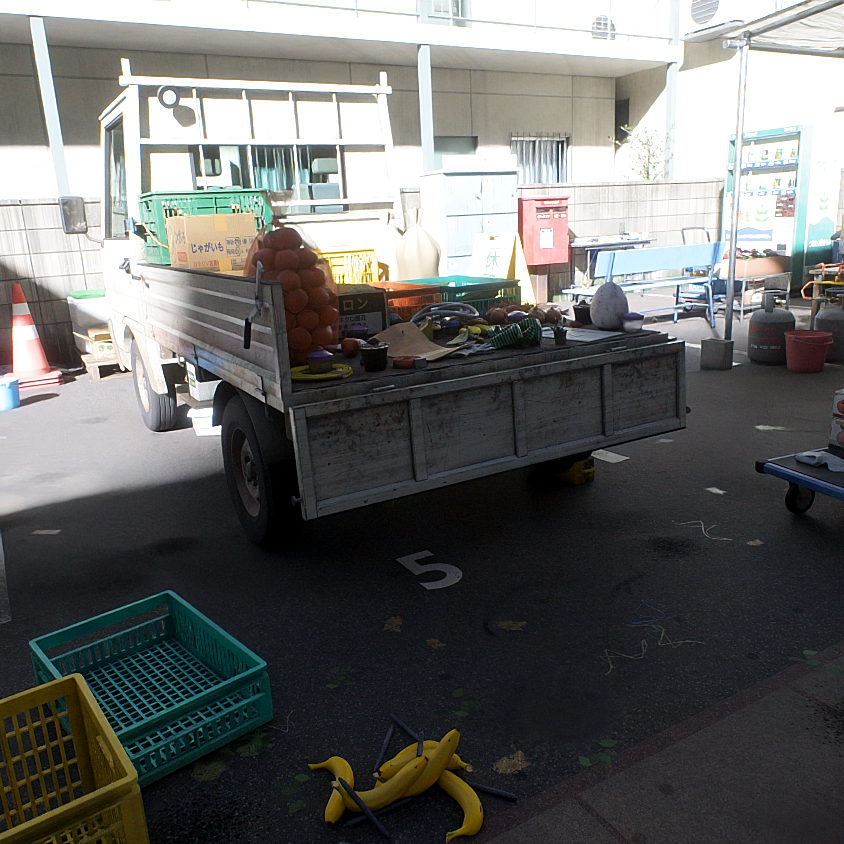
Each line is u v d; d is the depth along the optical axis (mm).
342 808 1442
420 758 1457
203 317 2668
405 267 3775
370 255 3852
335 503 2096
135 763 1532
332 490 2100
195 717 1744
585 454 3139
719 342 5108
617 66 10647
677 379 2703
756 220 8783
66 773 1440
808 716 1664
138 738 1516
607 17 10815
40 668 1846
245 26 7642
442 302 3064
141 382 4392
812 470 2575
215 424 2874
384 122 4081
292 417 2011
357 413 2106
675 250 6456
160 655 2008
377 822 1404
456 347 2485
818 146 8288
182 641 2055
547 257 8525
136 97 3463
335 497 2106
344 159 4060
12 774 1380
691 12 9956
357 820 1429
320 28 8017
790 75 9320
